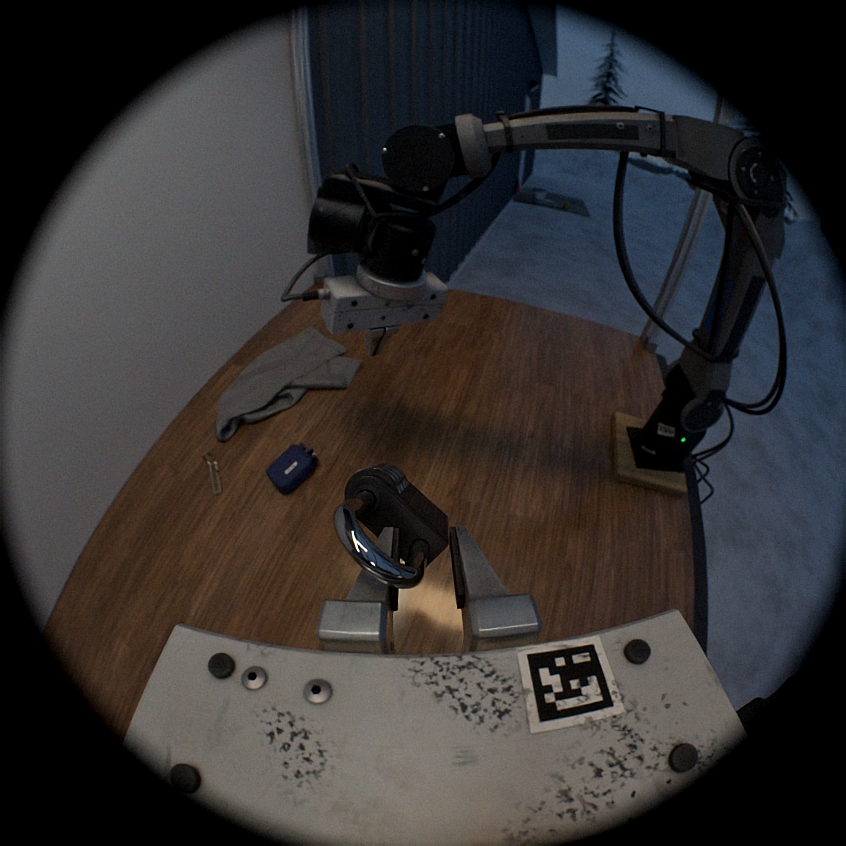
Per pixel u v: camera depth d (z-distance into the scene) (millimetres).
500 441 465
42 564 227
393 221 240
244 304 587
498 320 671
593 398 525
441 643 294
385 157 190
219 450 447
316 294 271
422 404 510
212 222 430
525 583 335
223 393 488
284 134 475
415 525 114
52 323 222
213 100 289
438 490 414
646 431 408
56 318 226
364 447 456
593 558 349
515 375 557
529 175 7599
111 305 308
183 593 303
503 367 570
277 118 434
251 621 295
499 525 383
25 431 208
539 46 3677
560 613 310
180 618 282
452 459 445
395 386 535
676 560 336
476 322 663
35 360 209
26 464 212
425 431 476
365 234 253
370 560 75
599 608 309
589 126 152
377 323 322
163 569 318
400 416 494
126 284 321
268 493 404
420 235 246
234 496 398
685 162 144
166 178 303
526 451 454
